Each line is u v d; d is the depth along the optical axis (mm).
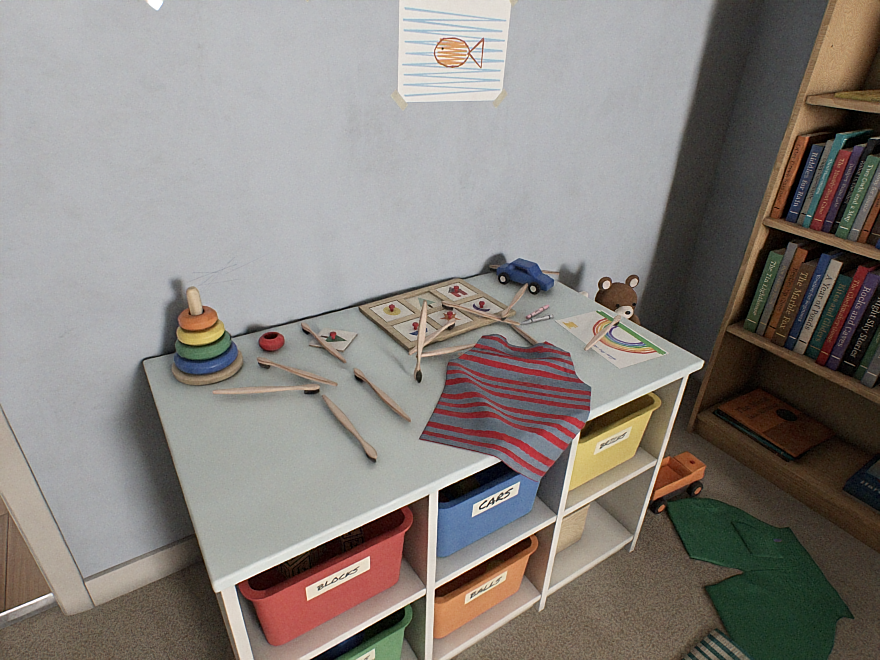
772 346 1573
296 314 1256
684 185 1839
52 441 1086
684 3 1477
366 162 1184
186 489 807
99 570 1275
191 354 1007
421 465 862
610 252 1783
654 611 1323
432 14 1117
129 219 985
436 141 1254
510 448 900
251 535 740
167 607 1299
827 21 1265
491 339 1159
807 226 1433
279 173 1093
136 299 1052
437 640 1180
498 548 1072
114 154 929
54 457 1102
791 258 1496
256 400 992
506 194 1436
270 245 1150
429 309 1287
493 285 1434
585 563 1355
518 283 1448
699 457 1790
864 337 1395
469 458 879
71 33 831
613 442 1194
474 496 967
